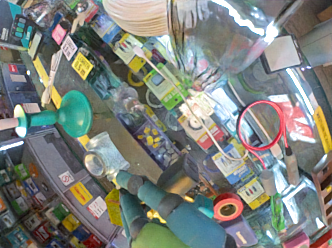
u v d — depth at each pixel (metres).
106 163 0.178
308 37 0.278
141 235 0.069
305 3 0.612
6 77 0.888
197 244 0.056
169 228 0.070
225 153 0.197
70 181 1.035
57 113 0.192
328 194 0.159
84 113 0.227
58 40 0.219
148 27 0.152
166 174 0.186
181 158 0.190
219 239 0.057
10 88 0.901
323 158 0.155
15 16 0.160
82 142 0.252
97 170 0.193
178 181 0.152
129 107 0.176
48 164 0.948
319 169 0.151
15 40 0.194
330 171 0.154
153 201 0.087
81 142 0.253
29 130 0.930
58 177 0.959
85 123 0.231
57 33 0.217
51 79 0.233
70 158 1.196
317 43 0.244
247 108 0.164
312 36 0.256
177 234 0.064
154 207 0.086
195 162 0.200
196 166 0.189
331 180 0.144
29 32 0.225
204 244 0.055
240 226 0.192
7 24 0.151
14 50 1.157
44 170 0.878
